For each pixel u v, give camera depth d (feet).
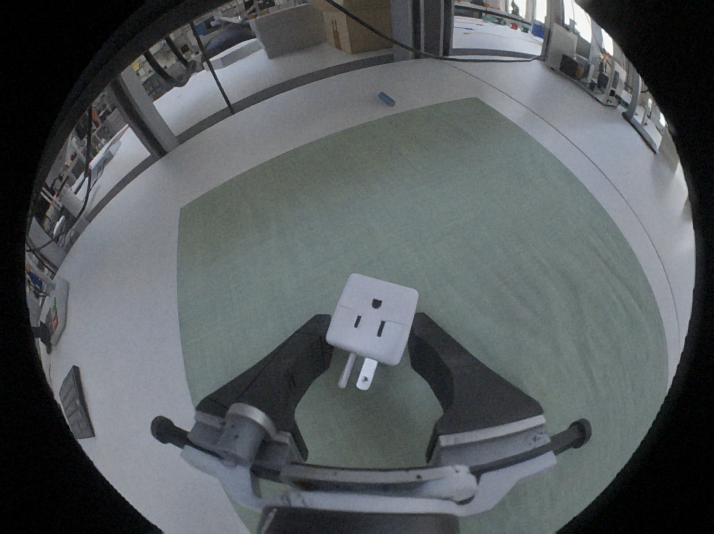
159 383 0.490
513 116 0.864
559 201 0.614
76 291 0.732
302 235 0.656
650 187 0.601
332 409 0.443
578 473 0.237
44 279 0.493
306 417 0.438
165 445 0.397
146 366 0.516
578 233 0.552
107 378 0.492
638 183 0.621
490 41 1.716
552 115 0.877
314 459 0.391
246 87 1.410
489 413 0.207
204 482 0.352
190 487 0.336
